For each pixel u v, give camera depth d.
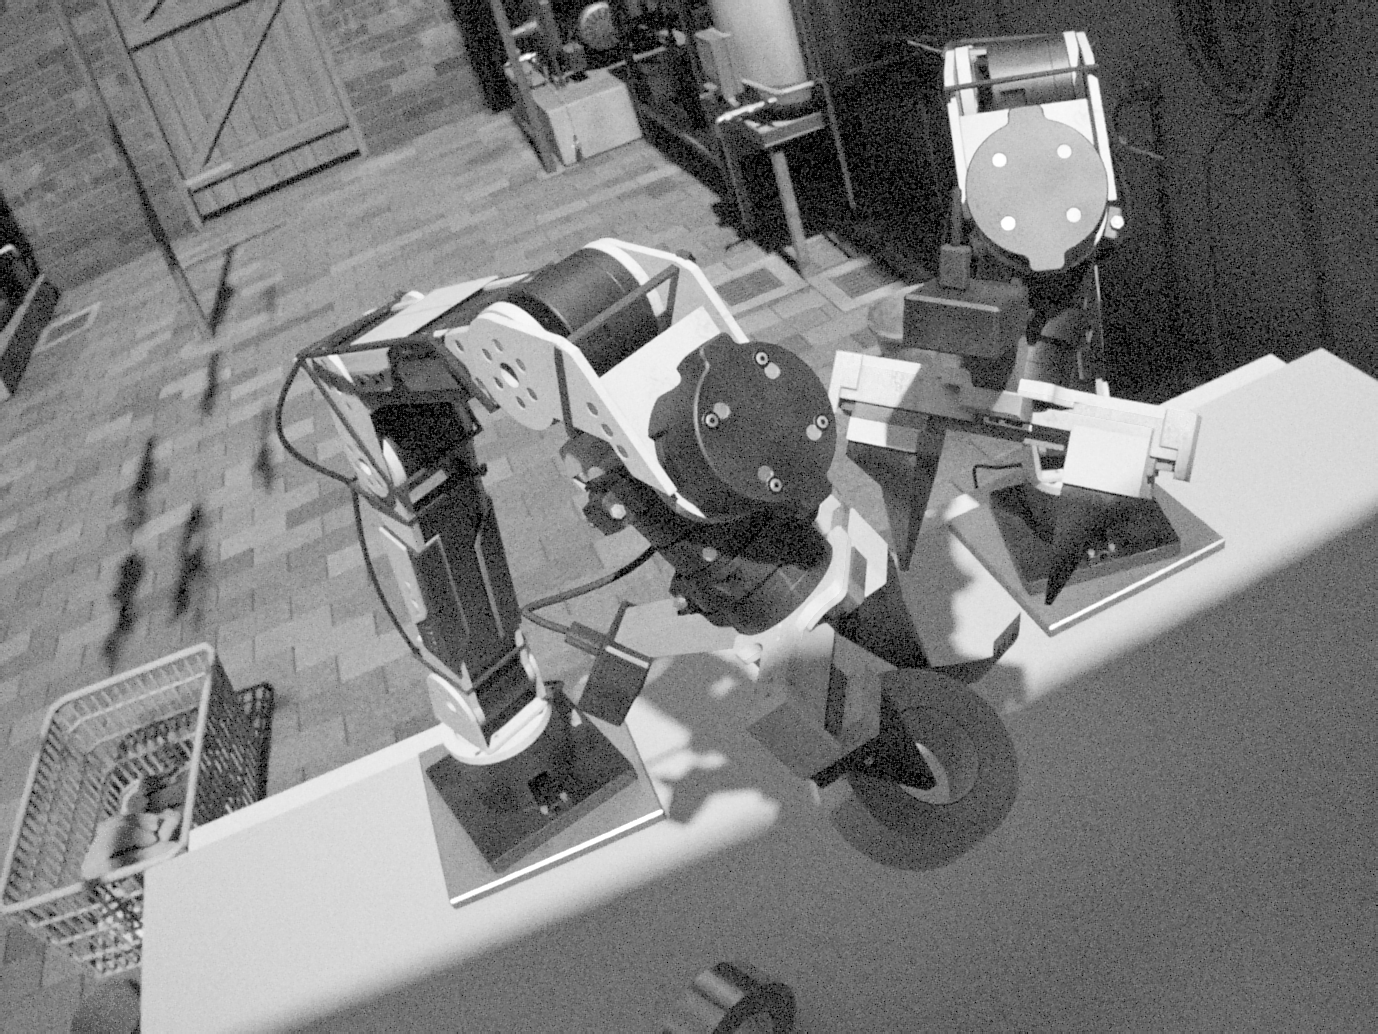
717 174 4.262
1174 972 0.727
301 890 0.949
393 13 5.528
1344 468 1.087
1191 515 1.069
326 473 0.710
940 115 3.402
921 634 1.046
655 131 4.712
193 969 0.895
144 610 2.785
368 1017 0.829
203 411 3.698
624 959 0.835
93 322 4.872
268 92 5.498
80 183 5.264
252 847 1.002
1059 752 0.903
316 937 0.903
